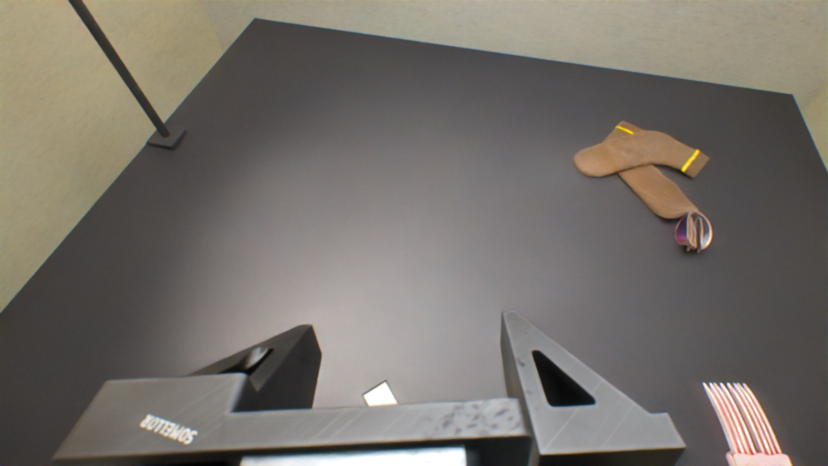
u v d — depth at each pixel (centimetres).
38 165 86.6
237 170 82.0
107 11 95.1
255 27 111.4
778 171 82.8
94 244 71.9
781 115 92.4
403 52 105.3
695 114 92.4
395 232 73.8
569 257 71.0
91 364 60.2
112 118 101.7
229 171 81.8
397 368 60.2
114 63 70.8
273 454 7.2
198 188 79.3
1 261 83.1
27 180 85.0
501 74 100.3
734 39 99.7
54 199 91.3
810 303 66.4
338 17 118.4
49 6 82.8
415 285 67.8
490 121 90.7
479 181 80.7
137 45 104.8
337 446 7.0
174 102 120.9
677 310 65.6
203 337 62.6
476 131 88.8
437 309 65.4
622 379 59.5
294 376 11.1
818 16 92.0
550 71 101.1
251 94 95.4
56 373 59.4
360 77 99.3
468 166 83.0
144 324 63.7
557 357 11.0
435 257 70.9
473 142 86.9
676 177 81.7
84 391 58.1
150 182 80.0
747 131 89.4
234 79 98.5
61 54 86.9
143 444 7.3
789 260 71.0
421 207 77.0
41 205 88.8
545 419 9.6
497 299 66.5
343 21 119.1
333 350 61.6
